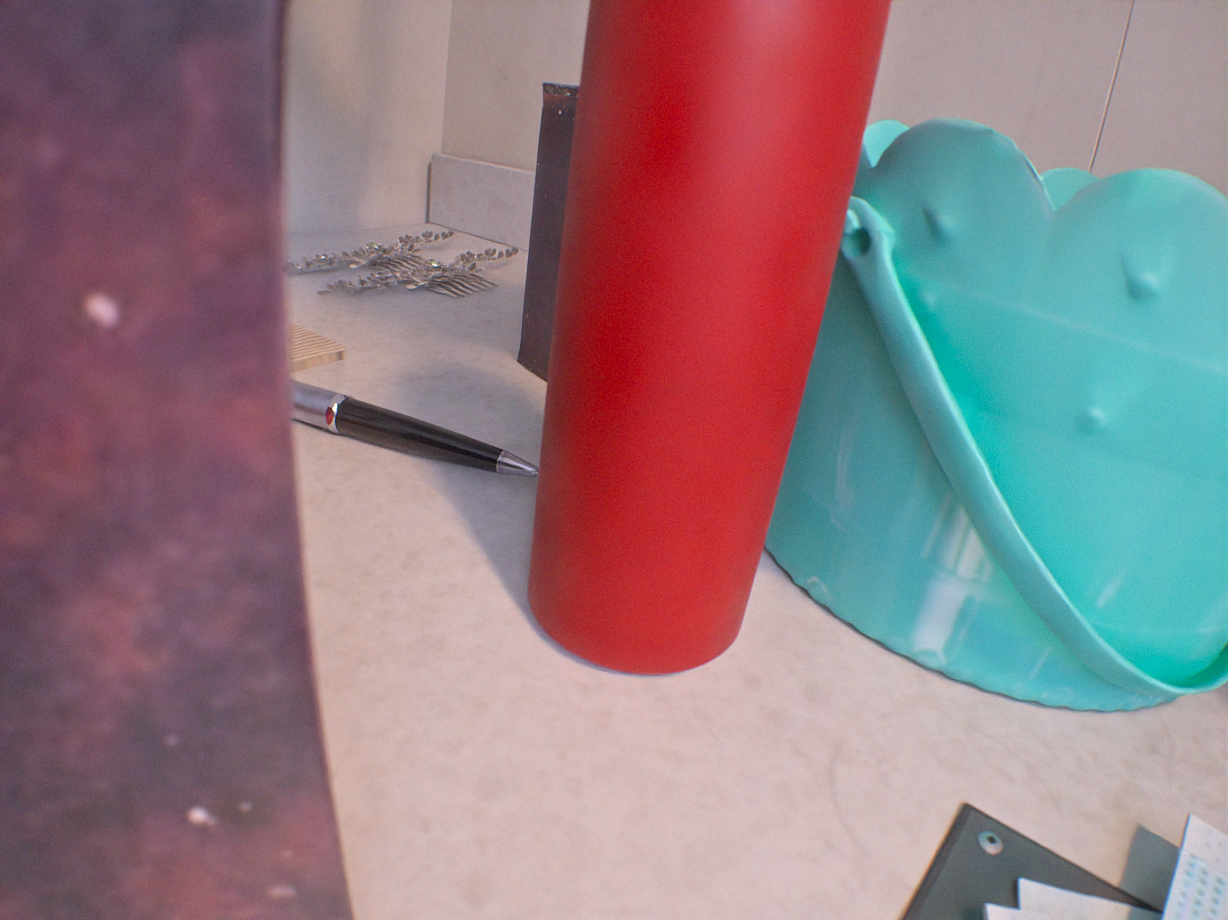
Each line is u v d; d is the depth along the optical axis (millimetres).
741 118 112
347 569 191
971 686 180
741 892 124
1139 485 141
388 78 555
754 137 114
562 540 160
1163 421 133
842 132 119
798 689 173
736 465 144
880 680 179
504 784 139
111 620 54
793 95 111
